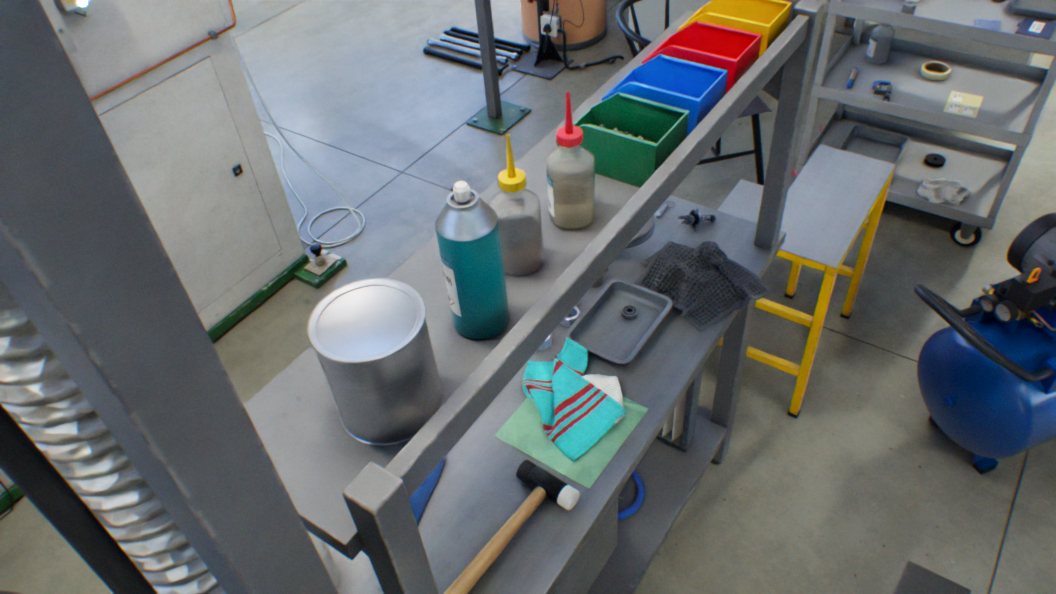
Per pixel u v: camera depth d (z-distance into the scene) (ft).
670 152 3.586
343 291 2.603
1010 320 6.203
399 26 14.577
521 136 11.639
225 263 8.701
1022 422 6.233
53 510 1.168
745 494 7.135
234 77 7.965
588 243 3.356
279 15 15.260
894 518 6.876
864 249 7.946
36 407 1.469
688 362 4.778
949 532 6.750
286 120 12.391
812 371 8.110
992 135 8.230
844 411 7.725
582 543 4.016
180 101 7.548
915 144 10.132
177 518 1.498
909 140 10.204
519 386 4.725
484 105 12.345
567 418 4.444
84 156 0.978
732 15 4.574
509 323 3.043
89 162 0.986
